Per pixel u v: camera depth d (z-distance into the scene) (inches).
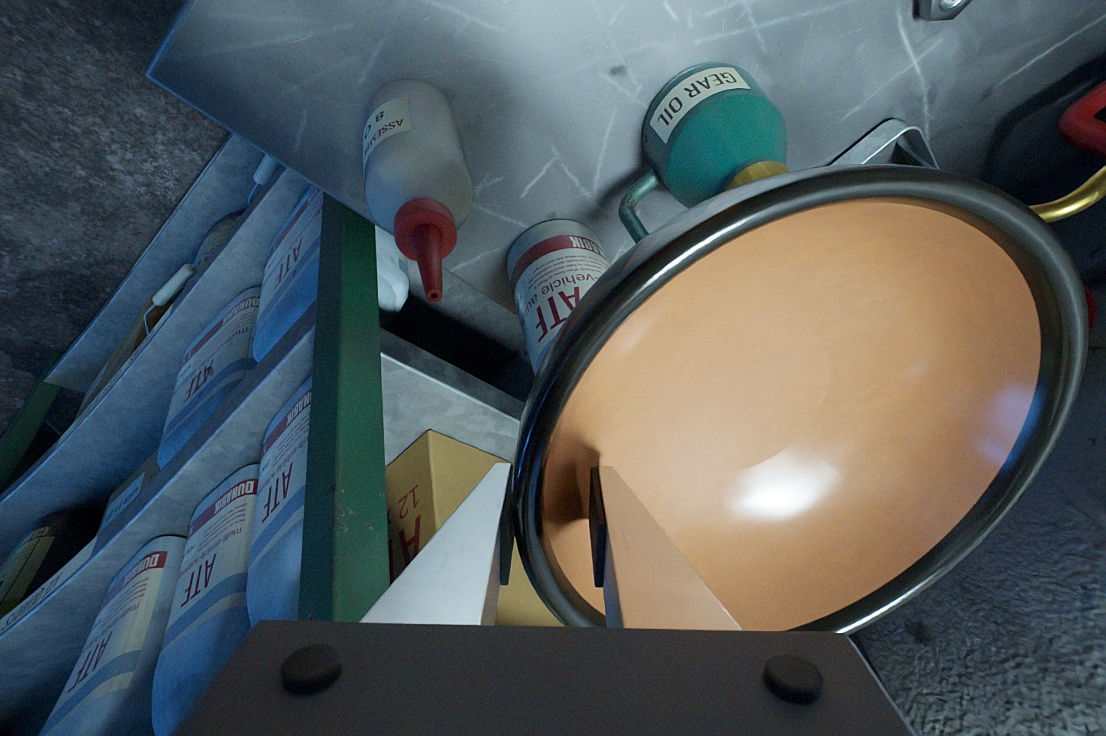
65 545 42.39
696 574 4.86
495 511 5.74
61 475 41.50
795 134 20.01
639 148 19.12
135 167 50.23
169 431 31.53
